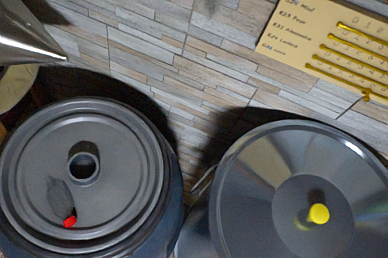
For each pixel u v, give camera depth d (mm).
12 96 974
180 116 1131
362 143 903
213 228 729
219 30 755
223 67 849
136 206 850
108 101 939
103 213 836
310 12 610
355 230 780
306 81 788
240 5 677
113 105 937
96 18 875
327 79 728
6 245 876
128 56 956
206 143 1226
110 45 945
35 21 768
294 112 897
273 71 800
